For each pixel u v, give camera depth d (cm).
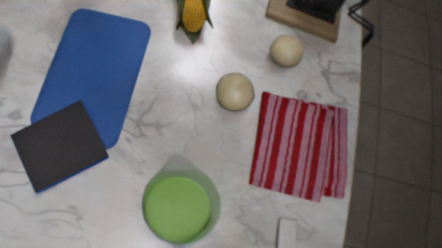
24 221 54.8
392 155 141.8
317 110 59.3
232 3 67.2
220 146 58.4
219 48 64.1
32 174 55.8
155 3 67.2
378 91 151.5
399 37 160.9
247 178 56.6
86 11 66.6
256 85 61.7
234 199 55.6
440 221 131.3
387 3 167.6
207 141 58.7
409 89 151.8
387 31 162.0
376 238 130.7
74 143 57.2
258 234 53.8
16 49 64.4
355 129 58.9
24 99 61.3
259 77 62.2
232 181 56.5
